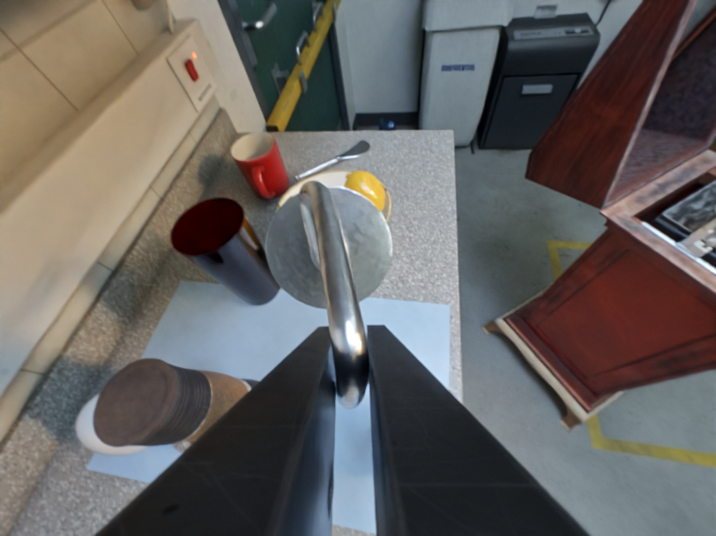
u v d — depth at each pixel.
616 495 0.964
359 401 0.091
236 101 0.716
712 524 0.905
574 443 1.048
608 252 0.685
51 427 0.365
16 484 0.335
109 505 0.335
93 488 0.346
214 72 0.558
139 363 0.243
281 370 0.064
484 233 1.559
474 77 1.504
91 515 0.332
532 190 1.676
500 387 1.168
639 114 0.495
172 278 0.495
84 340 0.396
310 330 0.418
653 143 0.712
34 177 0.309
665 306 0.634
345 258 0.092
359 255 0.208
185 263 0.508
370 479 0.320
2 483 0.323
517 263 1.445
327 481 0.066
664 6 0.414
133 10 0.440
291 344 0.410
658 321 0.662
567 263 1.416
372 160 0.594
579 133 0.594
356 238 0.204
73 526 0.329
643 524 0.922
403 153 0.595
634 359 0.765
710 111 0.640
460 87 1.554
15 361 0.299
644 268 0.635
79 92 0.377
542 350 1.070
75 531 0.326
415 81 1.862
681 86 0.661
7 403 0.329
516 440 1.072
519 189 1.690
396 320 0.411
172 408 0.226
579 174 0.633
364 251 0.207
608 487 0.977
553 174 0.688
